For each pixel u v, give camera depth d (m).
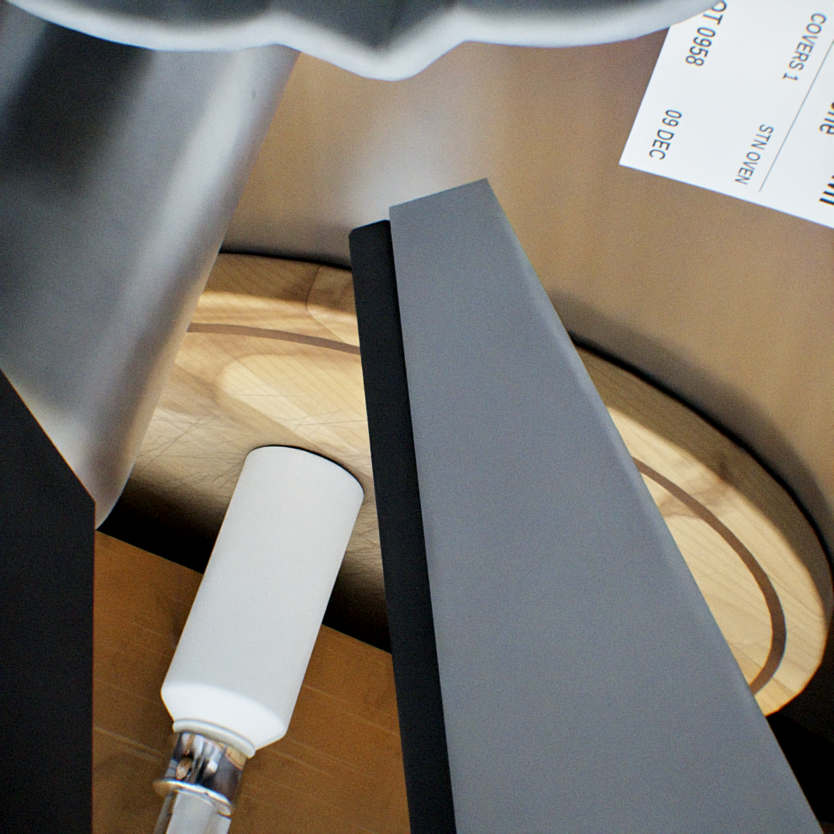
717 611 0.653
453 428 0.070
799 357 0.537
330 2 0.315
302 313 0.558
